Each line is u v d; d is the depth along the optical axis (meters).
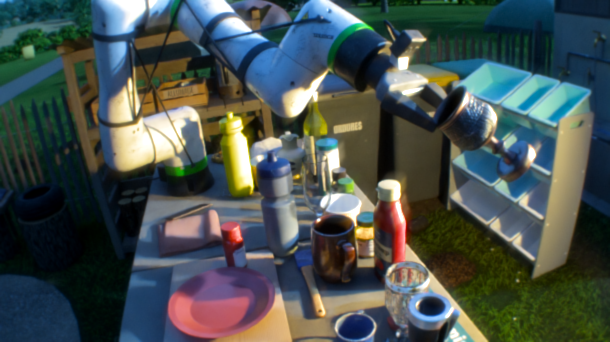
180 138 1.130
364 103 2.366
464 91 0.562
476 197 2.632
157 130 1.122
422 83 0.670
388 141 2.650
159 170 1.301
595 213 2.352
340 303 0.745
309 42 0.711
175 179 1.223
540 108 1.778
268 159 0.834
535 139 2.092
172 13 0.909
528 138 2.079
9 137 2.509
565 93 1.792
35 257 2.325
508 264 2.054
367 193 2.651
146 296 0.803
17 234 2.764
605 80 2.741
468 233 2.381
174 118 1.164
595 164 2.498
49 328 1.853
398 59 0.633
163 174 1.299
